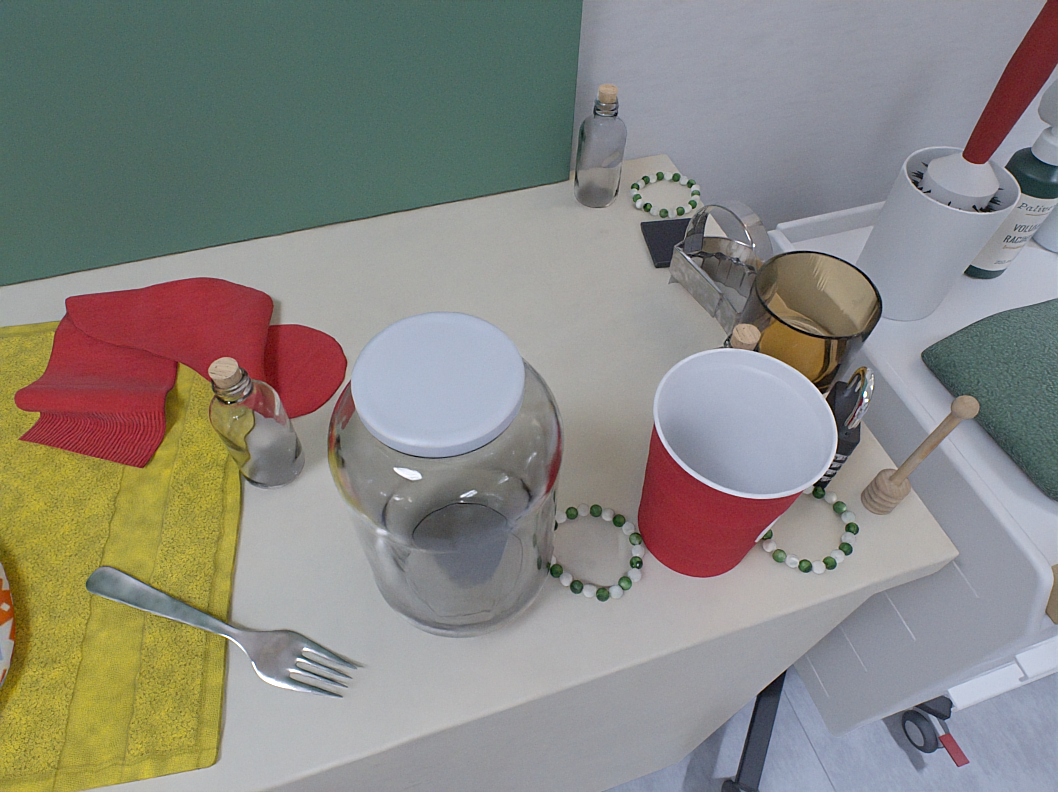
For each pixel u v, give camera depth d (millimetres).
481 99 538
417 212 600
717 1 558
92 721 351
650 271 561
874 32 629
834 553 410
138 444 447
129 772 338
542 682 370
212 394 475
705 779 1143
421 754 443
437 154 564
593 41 551
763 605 398
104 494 428
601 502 435
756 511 324
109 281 544
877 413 559
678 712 653
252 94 482
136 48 438
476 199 612
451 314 283
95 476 435
